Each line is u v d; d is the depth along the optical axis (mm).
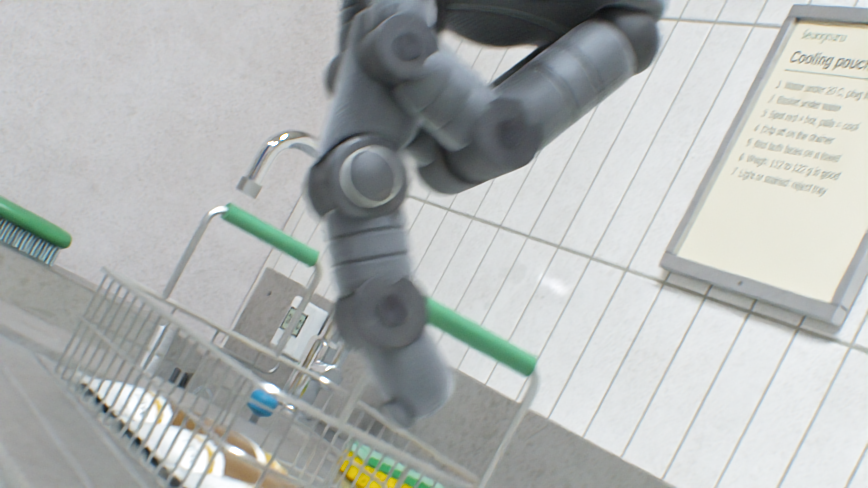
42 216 2166
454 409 1644
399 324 499
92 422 1003
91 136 2177
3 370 1026
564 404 1529
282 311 2117
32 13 2117
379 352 501
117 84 2180
